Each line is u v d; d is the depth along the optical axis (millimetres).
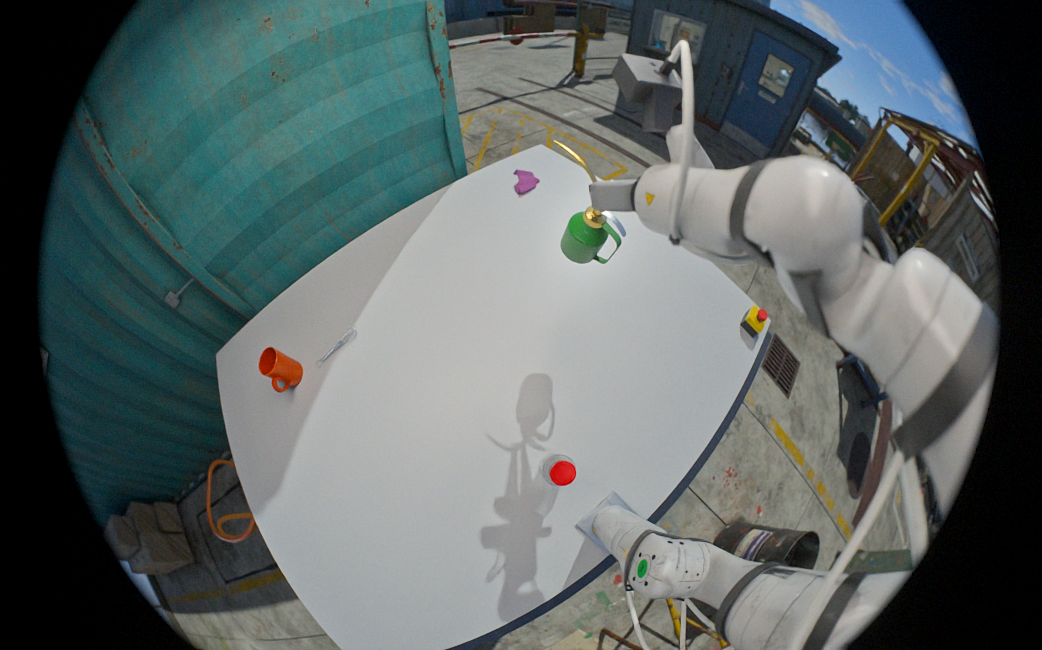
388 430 568
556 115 3185
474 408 604
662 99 198
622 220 918
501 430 578
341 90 556
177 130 219
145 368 368
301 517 408
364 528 427
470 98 3627
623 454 538
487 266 814
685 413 576
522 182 1000
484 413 598
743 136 3064
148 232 259
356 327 710
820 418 1122
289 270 814
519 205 954
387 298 760
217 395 819
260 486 425
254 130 436
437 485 506
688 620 471
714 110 3208
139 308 319
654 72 188
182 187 328
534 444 560
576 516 467
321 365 645
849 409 1074
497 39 2969
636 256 833
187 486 688
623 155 2656
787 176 90
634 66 185
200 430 773
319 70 462
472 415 595
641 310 733
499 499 493
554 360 665
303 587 278
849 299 80
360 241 885
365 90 603
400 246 864
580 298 755
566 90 3832
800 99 1823
